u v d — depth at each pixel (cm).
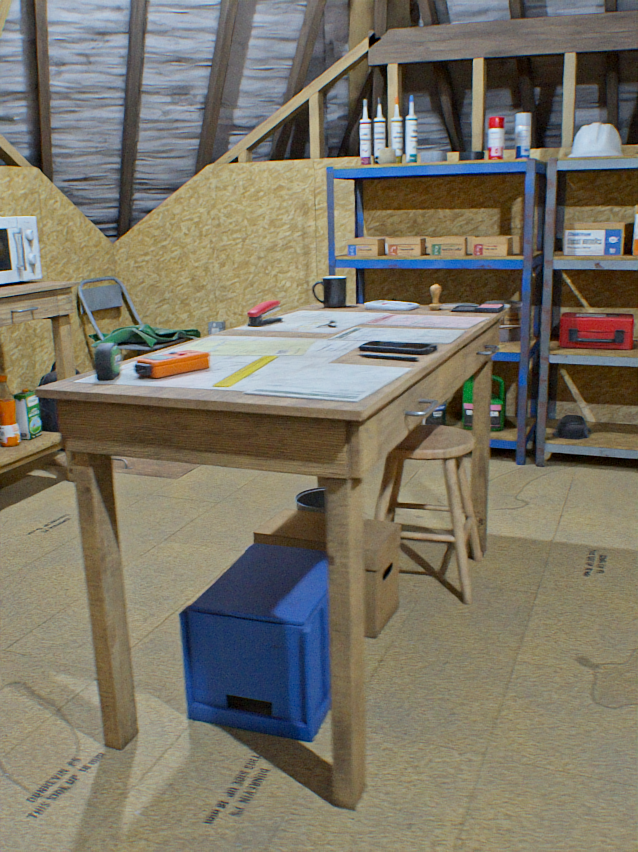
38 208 399.7
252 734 179.8
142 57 373.7
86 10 345.7
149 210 460.0
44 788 163.6
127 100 383.1
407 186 388.8
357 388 144.0
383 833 149.7
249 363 171.6
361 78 415.2
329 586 144.8
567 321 347.2
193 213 434.3
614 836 146.7
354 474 137.5
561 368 383.3
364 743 157.9
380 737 177.6
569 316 350.8
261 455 142.0
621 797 156.6
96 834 151.0
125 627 173.1
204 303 445.3
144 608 239.1
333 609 145.7
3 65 357.6
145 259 452.2
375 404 135.9
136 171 433.1
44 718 187.0
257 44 382.9
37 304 318.8
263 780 164.9
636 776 162.3
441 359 177.1
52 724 184.7
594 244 334.0
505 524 294.7
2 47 349.8
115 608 169.3
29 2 336.1
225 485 345.0
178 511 316.5
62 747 176.5
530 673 200.2
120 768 169.4
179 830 151.7
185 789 162.8
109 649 168.6
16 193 384.9
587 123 411.2
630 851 143.1
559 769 165.3
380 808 156.2
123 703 174.4
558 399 387.4
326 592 185.5
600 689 192.4
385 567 220.8
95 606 167.0
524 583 248.3
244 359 176.4
